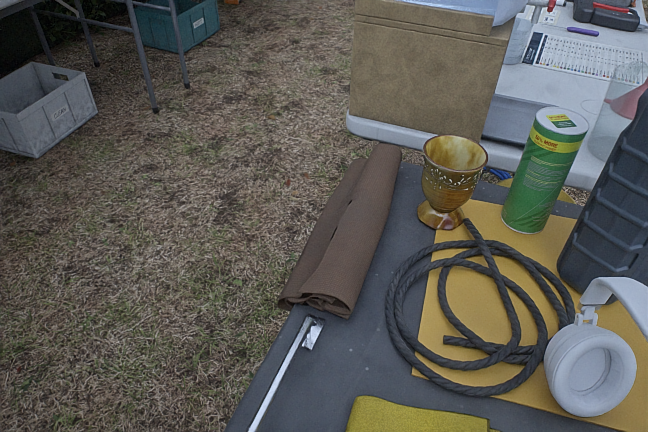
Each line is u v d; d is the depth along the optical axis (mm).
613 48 1232
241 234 1771
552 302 626
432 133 933
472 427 505
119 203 1885
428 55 839
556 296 633
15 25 2580
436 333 600
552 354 511
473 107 867
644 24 1297
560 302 624
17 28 2594
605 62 1171
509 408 534
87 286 1585
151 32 2826
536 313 611
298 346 548
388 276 670
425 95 888
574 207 782
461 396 543
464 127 899
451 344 584
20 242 1724
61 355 1390
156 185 1962
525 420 525
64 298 1548
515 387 541
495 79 821
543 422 523
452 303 634
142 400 1302
